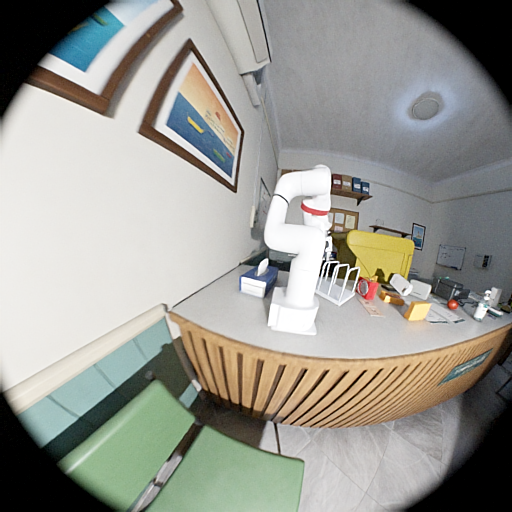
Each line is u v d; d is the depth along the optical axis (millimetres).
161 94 115
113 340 130
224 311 346
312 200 428
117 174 131
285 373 249
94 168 86
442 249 1076
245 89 427
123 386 117
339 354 200
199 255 452
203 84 195
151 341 233
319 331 281
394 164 1348
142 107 107
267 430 354
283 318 282
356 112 781
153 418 88
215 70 197
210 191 448
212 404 483
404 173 1380
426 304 225
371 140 1117
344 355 195
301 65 427
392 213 1672
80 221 87
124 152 126
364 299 444
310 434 305
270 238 315
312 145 1724
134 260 206
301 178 307
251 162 807
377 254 774
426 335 163
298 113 1083
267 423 398
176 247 335
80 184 72
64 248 66
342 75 409
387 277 751
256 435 322
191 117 231
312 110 981
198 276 458
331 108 865
